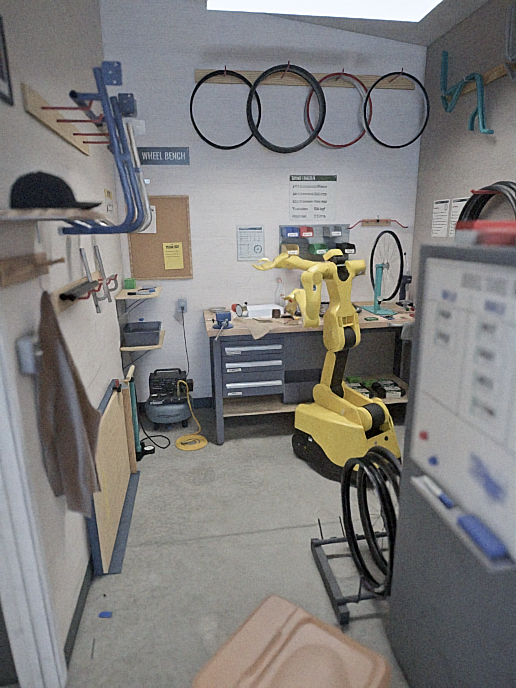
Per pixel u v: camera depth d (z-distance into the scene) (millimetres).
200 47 3146
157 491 2648
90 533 1940
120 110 1880
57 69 1887
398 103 3458
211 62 3182
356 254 3726
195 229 3470
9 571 1339
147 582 1963
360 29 3221
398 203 3667
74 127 2065
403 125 3508
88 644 1669
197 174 3366
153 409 3362
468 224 1124
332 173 3520
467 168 2984
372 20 3073
